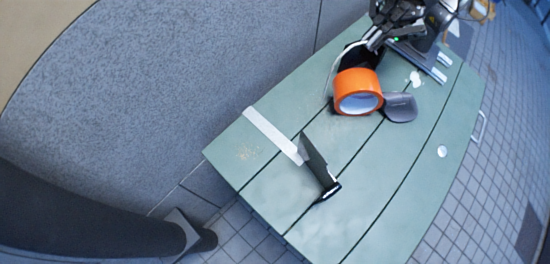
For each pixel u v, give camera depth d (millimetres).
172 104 370
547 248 653
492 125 1167
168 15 251
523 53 1581
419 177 440
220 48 372
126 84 267
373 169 450
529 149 1084
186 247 577
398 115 481
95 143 274
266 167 453
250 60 462
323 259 382
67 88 189
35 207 135
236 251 919
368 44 358
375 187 435
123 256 314
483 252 842
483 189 994
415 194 426
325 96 517
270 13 403
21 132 147
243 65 455
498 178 1014
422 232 392
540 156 1056
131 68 259
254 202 426
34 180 153
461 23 1601
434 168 447
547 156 1046
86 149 263
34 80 141
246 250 922
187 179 580
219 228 959
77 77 195
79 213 216
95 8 164
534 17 2308
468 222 926
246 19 369
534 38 1840
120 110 284
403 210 414
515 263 755
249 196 430
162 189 512
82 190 291
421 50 539
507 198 953
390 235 395
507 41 1617
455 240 897
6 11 67
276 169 451
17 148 147
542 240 762
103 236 253
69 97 198
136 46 244
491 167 1047
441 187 429
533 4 2819
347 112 485
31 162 176
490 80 1334
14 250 158
